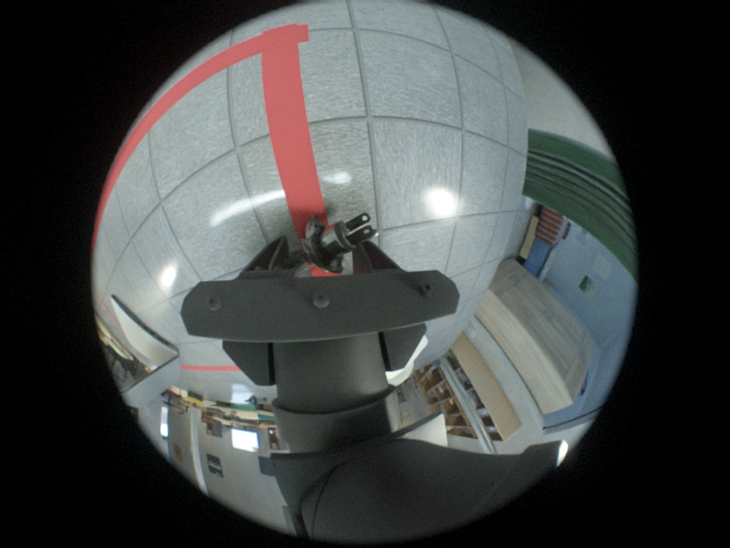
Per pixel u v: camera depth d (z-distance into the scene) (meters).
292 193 0.097
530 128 0.369
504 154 0.112
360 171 0.102
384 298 0.052
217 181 0.071
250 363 0.053
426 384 3.131
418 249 0.162
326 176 0.098
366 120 0.079
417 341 0.077
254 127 0.060
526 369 0.894
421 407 3.673
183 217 0.070
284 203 0.100
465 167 0.117
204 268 0.101
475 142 0.101
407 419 3.429
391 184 0.114
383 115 0.079
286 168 0.086
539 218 1.324
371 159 0.098
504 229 0.190
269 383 0.051
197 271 0.099
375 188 0.113
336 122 0.076
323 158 0.090
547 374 0.608
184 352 0.152
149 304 0.080
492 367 1.304
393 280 0.057
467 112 0.080
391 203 0.124
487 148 0.106
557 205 0.474
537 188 0.584
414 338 0.078
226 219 0.089
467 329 1.770
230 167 0.070
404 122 0.084
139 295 0.065
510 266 1.652
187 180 0.057
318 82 0.053
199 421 0.830
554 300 1.035
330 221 0.119
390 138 0.091
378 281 0.055
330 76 0.052
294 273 0.054
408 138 0.093
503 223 0.181
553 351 0.658
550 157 0.384
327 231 0.096
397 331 0.078
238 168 0.073
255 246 0.110
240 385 0.274
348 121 0.077
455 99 0.072
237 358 0.052
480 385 1.226
